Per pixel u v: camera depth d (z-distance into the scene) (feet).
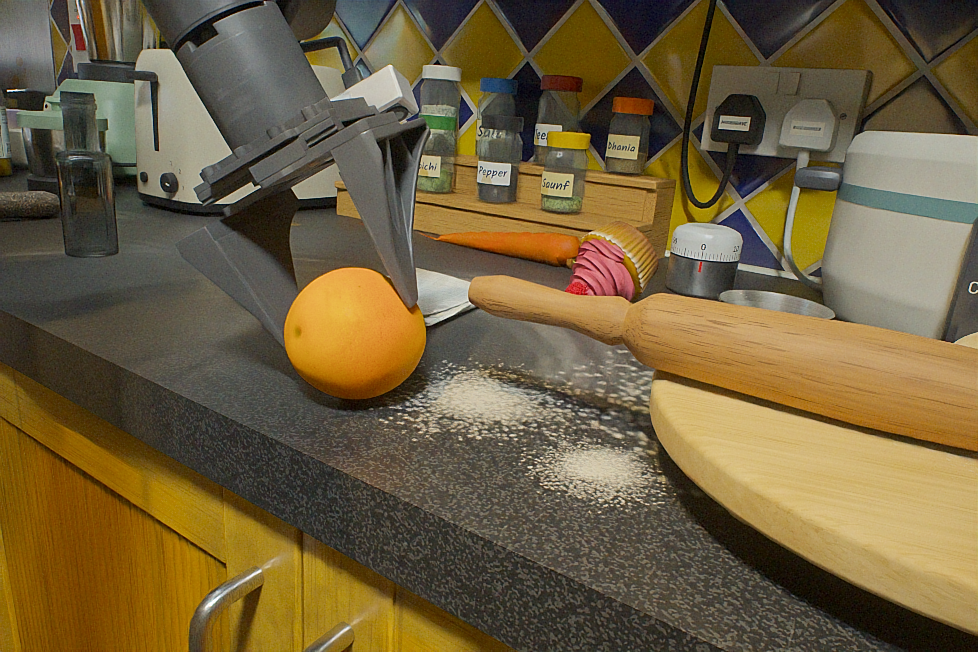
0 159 3.308
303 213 2.960
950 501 0.691
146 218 2.559
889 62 2.118
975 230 1.236
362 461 0.928
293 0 1.164
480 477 0.911
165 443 1.146
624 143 2.433
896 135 1.446
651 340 0.930
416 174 1.159
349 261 2.115
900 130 2.139
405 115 1.389
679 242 2.006
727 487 0.740
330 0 1.312
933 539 0.620
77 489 1.517
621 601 0.694
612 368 1.363
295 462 0.952
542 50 2.764
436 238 2.513
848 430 0.845
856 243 1.534
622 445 1.036
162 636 1.437
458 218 2.635
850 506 0.666
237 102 1.048
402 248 1.080
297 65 1.079
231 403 1.071
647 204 2.417
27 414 1.558
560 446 1.017
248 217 1.172
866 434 0.837
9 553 1.865
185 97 2.548
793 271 2.225
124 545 1.444
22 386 1.540
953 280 1.331
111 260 1.896
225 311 1.527
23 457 1.666
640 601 0.696
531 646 0.775
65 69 4.847
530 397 1.188
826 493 0.688
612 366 1.375
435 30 3.031
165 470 1.247
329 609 1.048
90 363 1.240
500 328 1.564
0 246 1.955
